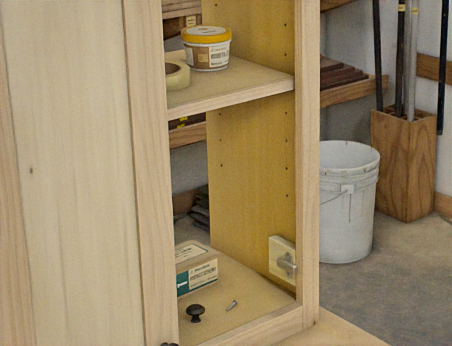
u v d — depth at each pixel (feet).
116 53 4.377
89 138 4.397
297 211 5.564
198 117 11.144
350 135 14.075
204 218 12.522
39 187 4.291
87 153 4.411
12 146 4.128
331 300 10.907
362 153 12.075
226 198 6.165
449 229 12.676
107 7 4.286
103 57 4.337
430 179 12.894
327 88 12.477
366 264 11.723
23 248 4.292
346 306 10.790
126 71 4.435
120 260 4.693
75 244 4.495
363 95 12.753
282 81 5.293
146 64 4.474
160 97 4.575
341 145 12.151
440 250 12.109
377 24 12.348
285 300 5.787
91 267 4.589
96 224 4.545
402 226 12.731
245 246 6.138
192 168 12.920
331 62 12.661
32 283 4.395
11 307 4.330
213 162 6.174
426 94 12.810
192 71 5.428
